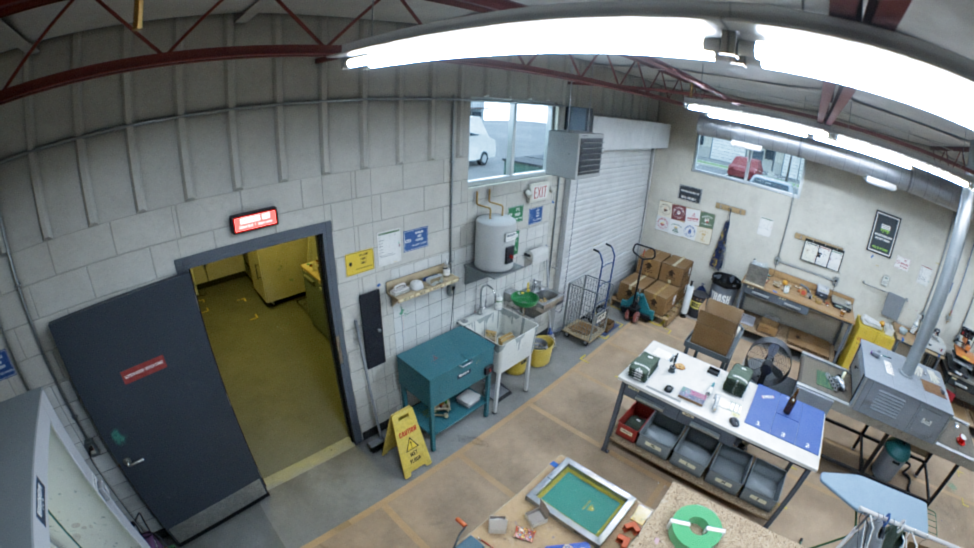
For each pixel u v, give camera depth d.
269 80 2.035
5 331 1.180
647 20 0.545
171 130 1.722
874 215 3.982
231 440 2.446
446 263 3.488
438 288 3.402
